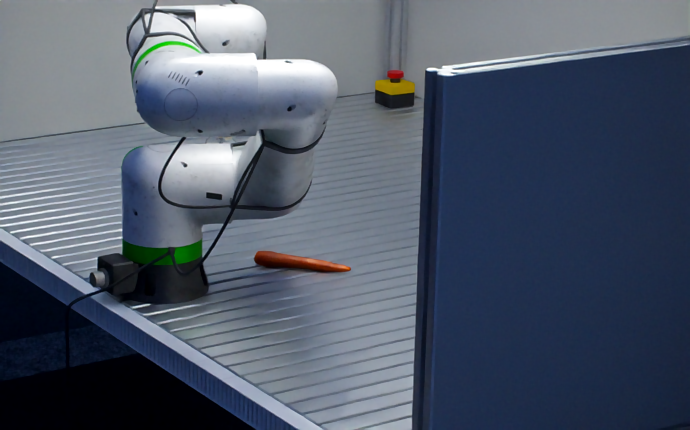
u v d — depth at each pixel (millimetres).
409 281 3363
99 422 4122
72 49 4224
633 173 2602
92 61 4259
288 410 2807
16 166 4002
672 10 3899
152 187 3173
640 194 2619
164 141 4223
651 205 2637
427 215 2460
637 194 2616
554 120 2497
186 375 3007
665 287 2695
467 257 2475
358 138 4295
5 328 5188
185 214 3197
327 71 2851
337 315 3188
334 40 4607
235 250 3504
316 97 2834
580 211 2565
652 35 3959
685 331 2742
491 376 2554
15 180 3902
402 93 4568
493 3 4378
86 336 5249
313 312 3199
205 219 3219
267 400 2841
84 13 4217
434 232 2449
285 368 2956
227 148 3221
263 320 3157
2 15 4109
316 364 2975
